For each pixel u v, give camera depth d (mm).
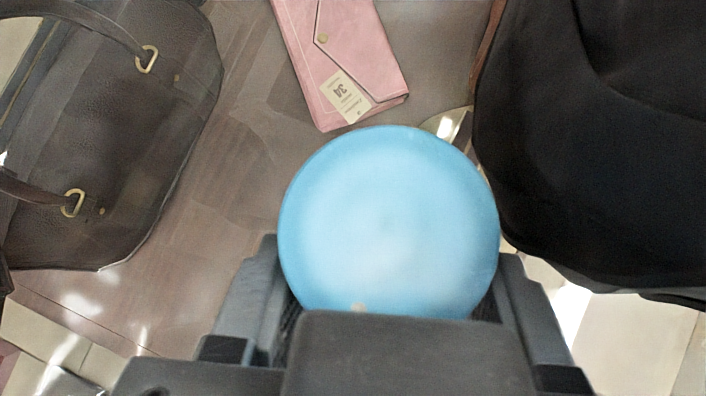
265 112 658
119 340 630
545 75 133
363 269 115
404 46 659
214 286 632
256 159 651
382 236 116
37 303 643
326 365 65
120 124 495
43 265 531
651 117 85
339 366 65
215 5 684
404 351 68
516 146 151
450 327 72
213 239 640
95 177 491
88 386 844
